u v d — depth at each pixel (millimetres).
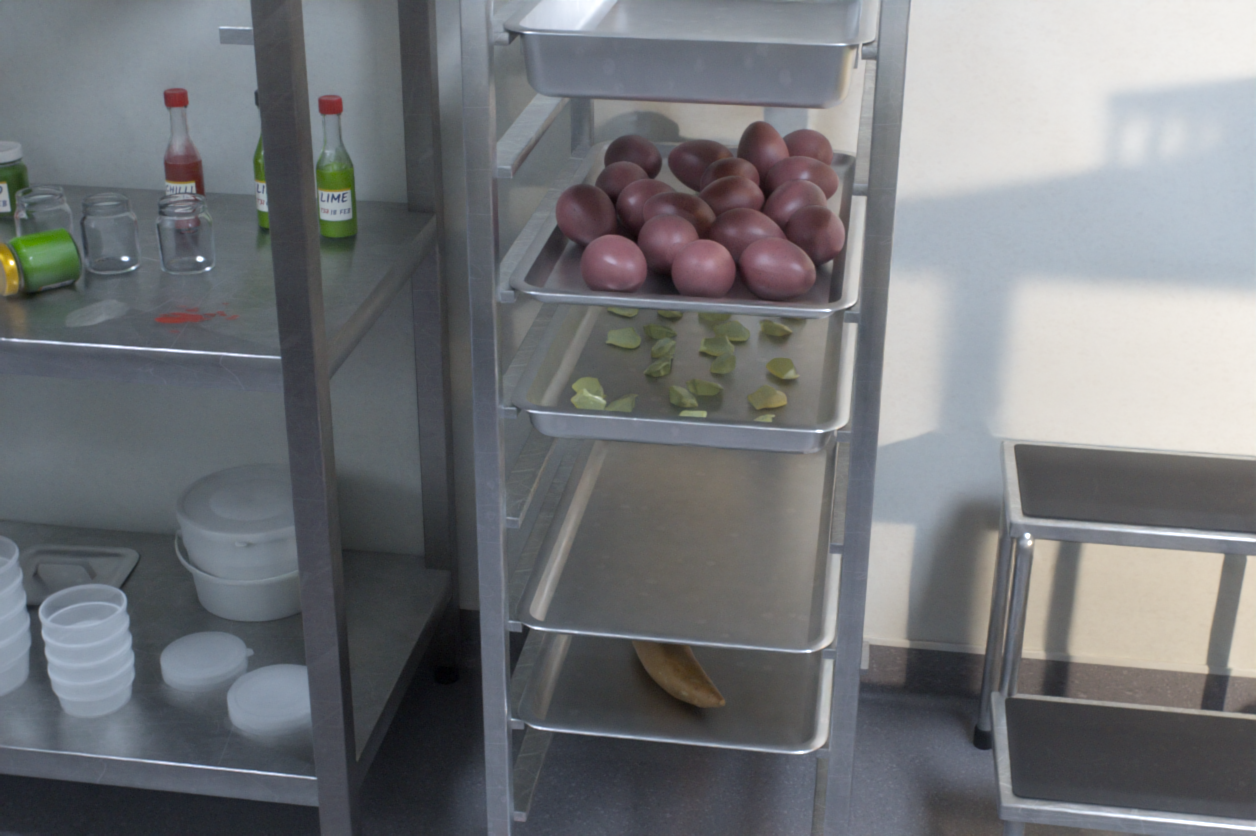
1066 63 2005
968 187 2085
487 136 1489
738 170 1800
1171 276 2091
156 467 2434
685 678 1803
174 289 1881
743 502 1993
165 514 2465
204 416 2387
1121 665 2319
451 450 2300
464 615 2453
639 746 2298
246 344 1737
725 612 1768
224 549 2169
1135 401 2165
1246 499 1976
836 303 1537
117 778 1967
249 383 1724
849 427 1585
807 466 2080
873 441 1552
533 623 1713
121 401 2398
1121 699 2343
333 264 1958
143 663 2134
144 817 2154
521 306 2243
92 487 2466
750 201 1741
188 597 2281
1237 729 1951
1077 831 2139
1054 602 2302
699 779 2232
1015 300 2135
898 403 2217
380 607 2260
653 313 1945
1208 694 2319
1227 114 2001
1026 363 2167
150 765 1951
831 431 1613
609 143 2018
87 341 1742
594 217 1694
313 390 1715
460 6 1445
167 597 2281
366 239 2040
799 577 1835
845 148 2088
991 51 2013
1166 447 2185
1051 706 1991
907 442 2238
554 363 1764
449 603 2372
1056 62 2007
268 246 2015
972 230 2106
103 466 2448
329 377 1751
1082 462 2063
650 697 1835
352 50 2134
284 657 2148
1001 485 2242
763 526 1939
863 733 2327
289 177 1623
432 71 2067
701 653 1915
